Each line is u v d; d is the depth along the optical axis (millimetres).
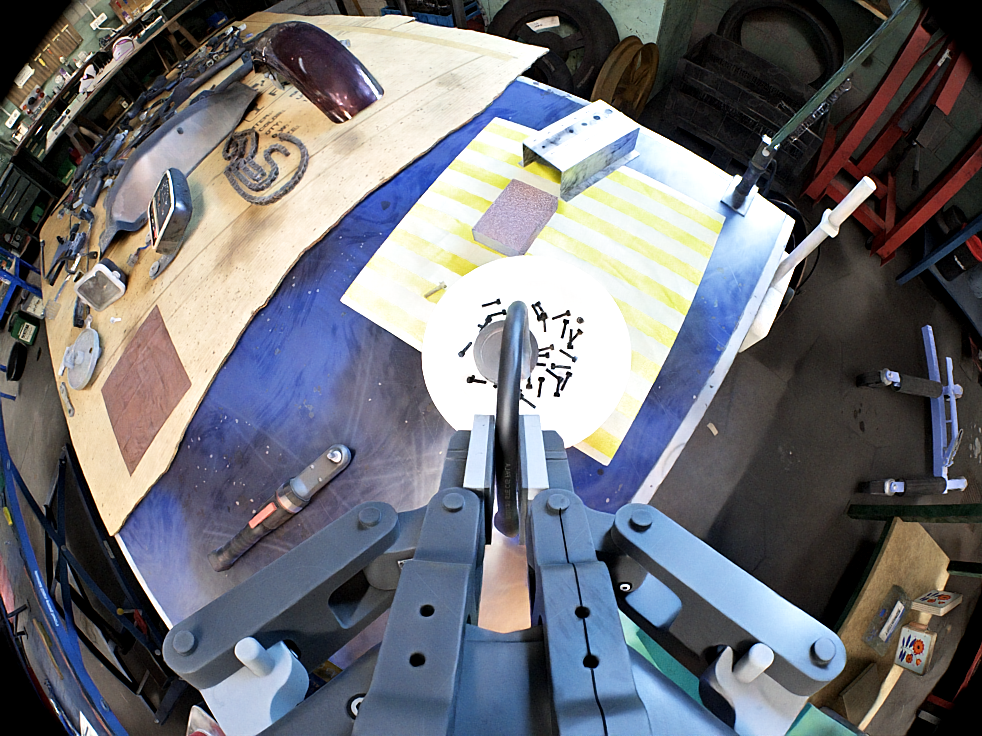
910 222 842
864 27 705
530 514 87
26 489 852
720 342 424
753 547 968
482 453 102
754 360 1122
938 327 1060
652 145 513
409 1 1551
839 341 1105
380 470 419
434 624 52
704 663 58
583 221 481
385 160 530
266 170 560
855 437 1010
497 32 1245
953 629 672
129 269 549
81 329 532
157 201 507
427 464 417
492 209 467
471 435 110
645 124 1427
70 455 1249
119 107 2038
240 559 401
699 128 1229
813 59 1038
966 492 853
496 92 555
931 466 921
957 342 1027
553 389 418
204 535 412
